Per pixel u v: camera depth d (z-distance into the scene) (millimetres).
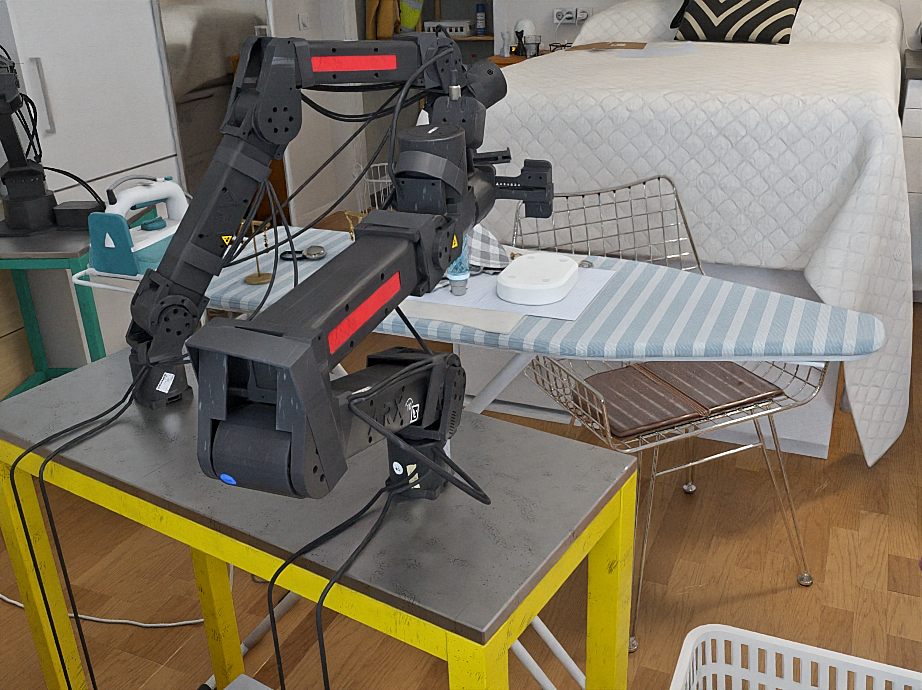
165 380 1060
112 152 2840
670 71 2583
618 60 2977
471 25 5838
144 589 2117
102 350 2260
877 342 1106
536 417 2811
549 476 900
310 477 601
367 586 759
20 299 2698
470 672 725
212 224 1045
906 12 3710
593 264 1399
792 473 2478
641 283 1313
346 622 1988
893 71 2649
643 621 1957
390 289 726
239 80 1070
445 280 1341
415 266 772
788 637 1896
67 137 2673
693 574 2096
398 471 867
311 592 811
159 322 1032
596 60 2935
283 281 1378
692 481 2395
